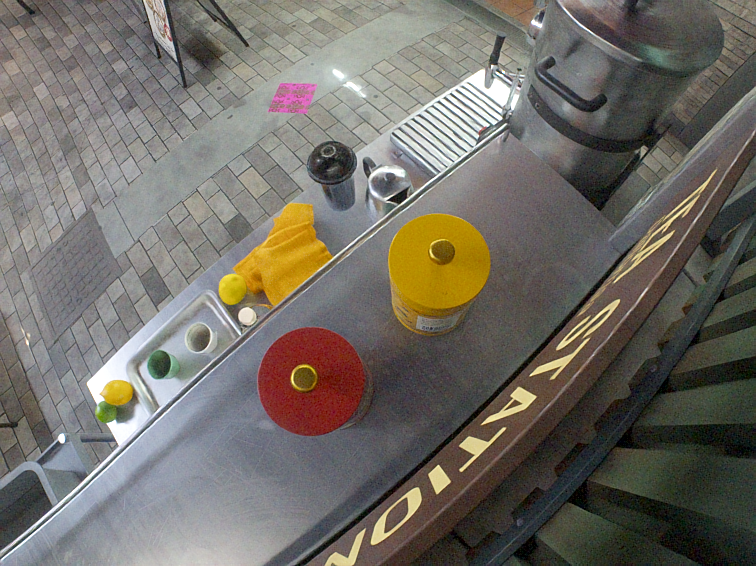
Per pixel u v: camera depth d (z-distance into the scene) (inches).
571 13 15.58
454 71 86.70
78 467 30.41
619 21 14.93
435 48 89.47
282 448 14.94
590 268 17.01
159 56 92.04
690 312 19.94
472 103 40.19
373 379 15.74
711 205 6.97
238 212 76.10
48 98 91.09
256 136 81.65
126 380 31.96
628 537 10.49
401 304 13.73
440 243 11.88
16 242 76.05
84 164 82.23
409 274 12.38
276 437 15.07
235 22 95.75
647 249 9.25
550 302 16.57
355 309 16.61
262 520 14.04
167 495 14.24
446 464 8.18
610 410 20.96
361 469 14.68
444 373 15.76
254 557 13.55
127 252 74.03
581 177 24.70
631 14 14.92
